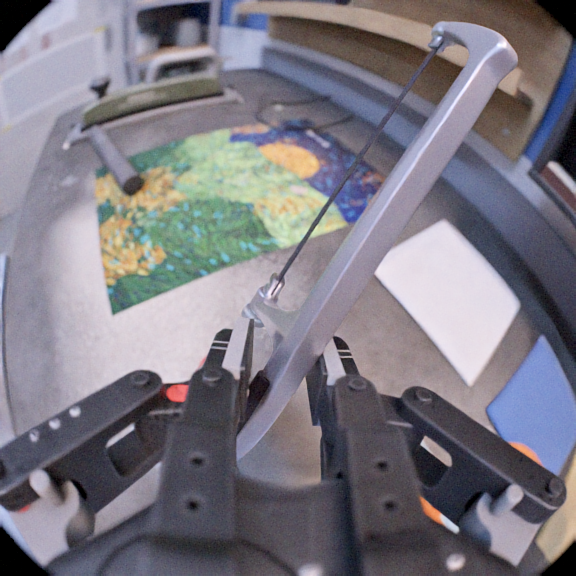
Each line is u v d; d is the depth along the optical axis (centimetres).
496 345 26.5
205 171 36.1
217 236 29.6
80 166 35.3
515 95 20.2
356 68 52.5
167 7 98.7
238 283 26.9
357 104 55.2
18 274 22.8
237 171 36.8
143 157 37.1
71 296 23.0
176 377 21.0
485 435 5.2
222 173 36.2
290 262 13.5
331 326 8.3
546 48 15.2
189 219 30.5
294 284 27.7
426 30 23.5
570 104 12.2
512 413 21.6
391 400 7.4
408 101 46.7
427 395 6.6
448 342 25.6
